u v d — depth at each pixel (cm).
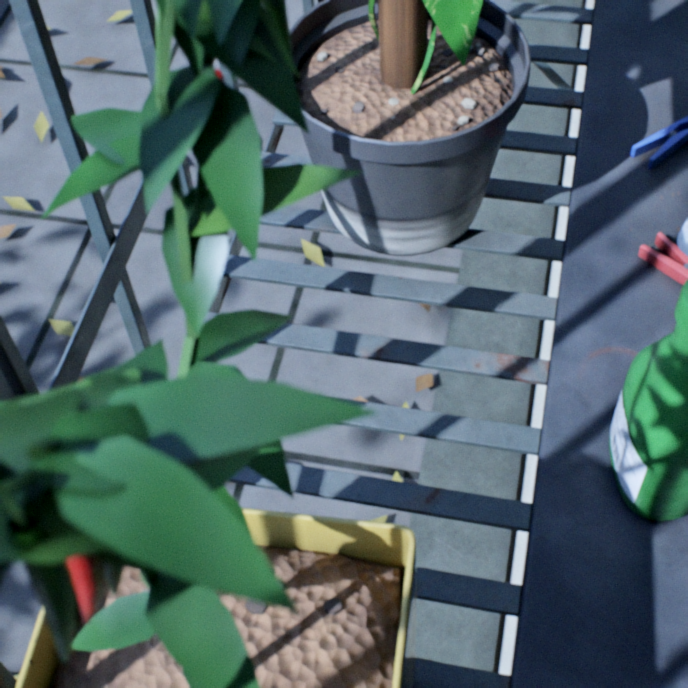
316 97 75.0
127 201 217.5
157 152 29.1
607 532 67.7
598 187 85.3
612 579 65.9
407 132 72.2
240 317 35.2
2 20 255.3
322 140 71.4
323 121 73.6
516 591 66.0
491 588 66.2
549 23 242.4
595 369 75.1
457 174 73.8
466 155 72.1
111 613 39.2
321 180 30.9
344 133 69.7
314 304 199.0
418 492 70.4
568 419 72.8
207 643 28.5
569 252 81.5
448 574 66.9
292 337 78.5
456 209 78.1
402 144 68.9
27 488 19.8
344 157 72.5
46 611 21.0
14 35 251.6
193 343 31.7
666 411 60.5
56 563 19.8
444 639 159.5
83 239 212.0
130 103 235.1
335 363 190.8
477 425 73.2
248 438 20.2
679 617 64.2
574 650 63.4
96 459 19.3
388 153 69.6
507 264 201.5
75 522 18.4
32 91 239.4
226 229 30.0
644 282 79.4
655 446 61.8
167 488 19.0
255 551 19.0
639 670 62.5
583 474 70.3
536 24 242.5
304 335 78.5
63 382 56.9
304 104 75.0
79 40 249.1
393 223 77.9
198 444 20.0
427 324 194.8
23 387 53.1
